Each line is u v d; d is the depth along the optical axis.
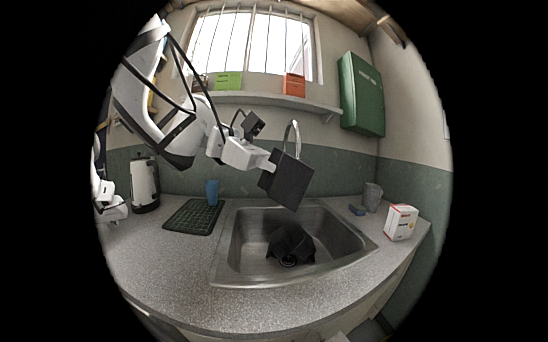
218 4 0.440
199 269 0.230
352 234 0.405
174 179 0.611
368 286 0.180
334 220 0.534
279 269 0.456
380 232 0.368
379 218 0.474
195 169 0.627
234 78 0.502
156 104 0.505
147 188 0.385
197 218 0.436
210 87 0.563
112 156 0.449
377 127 0.610
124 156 0.492
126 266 0.124
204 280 0.206
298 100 0.546
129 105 0.085
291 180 0.287
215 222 0.433
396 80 0.499
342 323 0.274
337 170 0.772
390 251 0.258
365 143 0.782
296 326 0.137
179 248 0.271
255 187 0.701
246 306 0.172
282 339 0.214
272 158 0.323
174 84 0.510
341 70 0.619
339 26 0.581
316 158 0.732
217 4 0.437
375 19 0.353
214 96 0.483
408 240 0.268
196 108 0.225
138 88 0.086
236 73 0.499
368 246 0.308
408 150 0.516
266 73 0.600
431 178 0.330
